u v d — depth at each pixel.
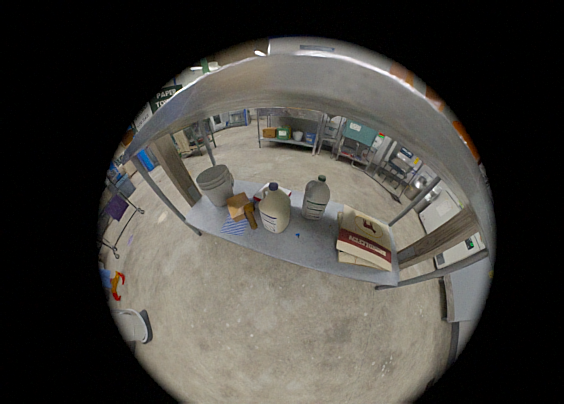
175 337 0.390
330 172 1.650
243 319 0.608
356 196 1.401
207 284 0.678
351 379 0.407
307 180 1.430
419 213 1.582
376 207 1.356
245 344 0.521
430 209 1.197
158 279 0.570
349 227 0.665
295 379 0.421
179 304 0.540
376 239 0.646
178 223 0.893
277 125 1.941
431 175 1.445
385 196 1.583
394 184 2.020
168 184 1.257
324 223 0.750
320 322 0.655
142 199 1.028
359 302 0.738
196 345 0.423
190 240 0.825
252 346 0.522
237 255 0.830
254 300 0.686
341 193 1.377
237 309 0.636
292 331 0.610
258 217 0.716
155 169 1.741
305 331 0.617
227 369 0.389
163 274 0.609
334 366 0.481
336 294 0.763
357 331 0.621
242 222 0.680
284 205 0.509
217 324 0.552
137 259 0.561
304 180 1.421
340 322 0.658
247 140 2.359
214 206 0.731
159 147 0.283
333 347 0.561
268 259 0.847
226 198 0.706
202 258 0.768
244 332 0.564
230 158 1.689
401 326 0.612
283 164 1.617
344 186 1.483
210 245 0.836
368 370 0.435
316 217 0.720
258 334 0.573
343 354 0.530
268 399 0.301
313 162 1.775
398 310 0.695
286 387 0.378
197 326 0.503
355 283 0.816
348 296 0.760
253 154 1.791
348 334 0.611
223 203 0.719
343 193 1.385
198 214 0.680
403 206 1.566
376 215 1.267
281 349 0.537
